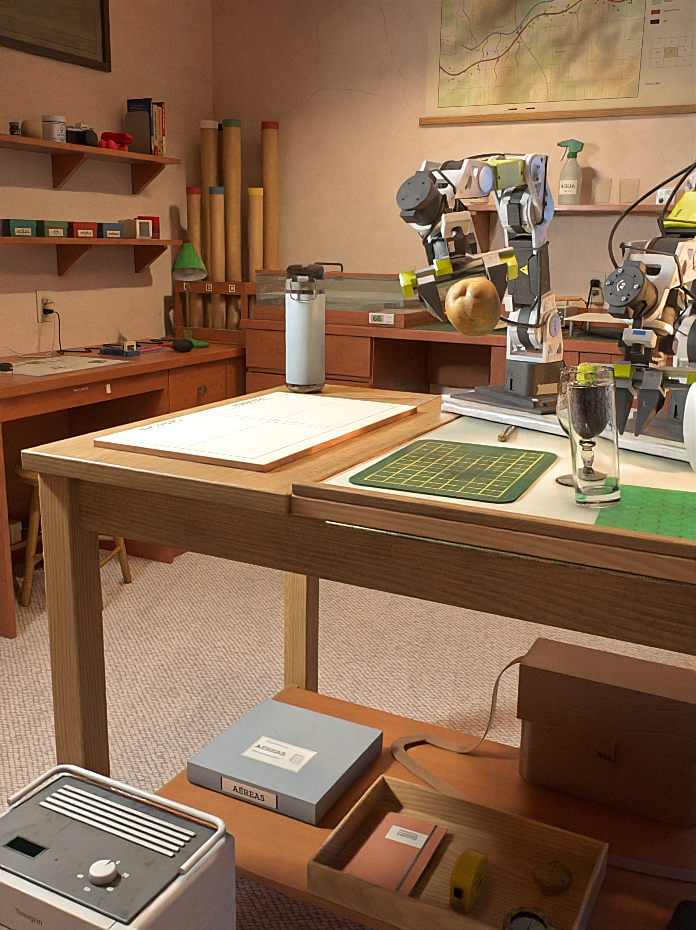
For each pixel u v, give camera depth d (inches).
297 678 81.49
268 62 156.13
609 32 130.25
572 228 138.31
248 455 49.23
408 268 151.65
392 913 51.89
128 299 149.23
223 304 153.74
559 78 134.62
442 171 51.12
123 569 126.29
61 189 133.37
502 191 58.44
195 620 115.21
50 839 44.56
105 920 39.55
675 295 46.64
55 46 128.78
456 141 143.85
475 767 68.01
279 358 139.28
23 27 123.42
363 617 117.10
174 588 125.64
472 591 41.88
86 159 128.99
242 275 167.12
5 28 120.83
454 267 49.78
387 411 62.87
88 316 141.51
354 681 99.97
